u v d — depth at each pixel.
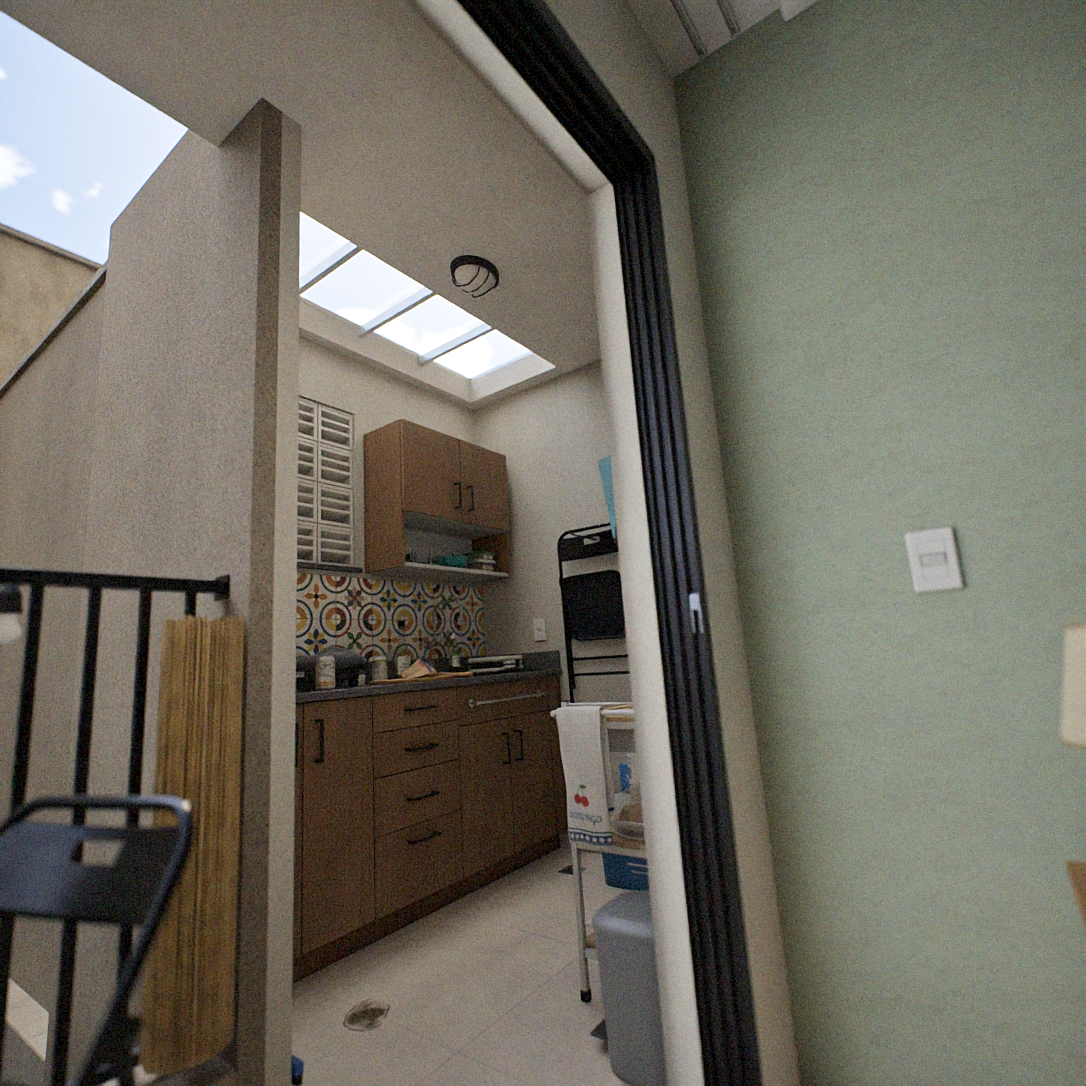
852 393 1.319
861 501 1.285
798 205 1.438
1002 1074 1.050
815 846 1.265
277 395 1.552
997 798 1.096
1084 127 1.128
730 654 1.314
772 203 1.477
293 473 1.552
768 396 1.430
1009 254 1.176
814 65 1.453
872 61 1.372
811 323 1.389
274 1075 1.280
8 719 2.747
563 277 2.544
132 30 1.475
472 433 3.763
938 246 1.251
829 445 1.336
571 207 2.152
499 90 1.268
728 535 1.434
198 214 1.843
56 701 2.385
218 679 1.287
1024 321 1.150
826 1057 1.211
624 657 2.958
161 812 1.200
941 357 1.226
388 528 2.854
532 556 3.396
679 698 1.254
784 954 1.277
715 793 1.188
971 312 1.203
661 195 1.447
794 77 1.479
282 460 1.533
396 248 2.301
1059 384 1.108
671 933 1.225
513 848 2.694
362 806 2.116
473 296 2.530
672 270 1.422
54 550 2.616
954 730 1.145
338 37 1.523
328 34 1.514
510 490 3.550
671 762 1.235
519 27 1.125
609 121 1.338
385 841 2.167
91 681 1.234
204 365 1.695
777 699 1.342
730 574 1.400
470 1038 1.555
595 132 1.335
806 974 1.248
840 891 1.228
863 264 1.335
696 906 1.180
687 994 1.193
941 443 1.209
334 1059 1.508
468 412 3.766
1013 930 1.063
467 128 1.807
